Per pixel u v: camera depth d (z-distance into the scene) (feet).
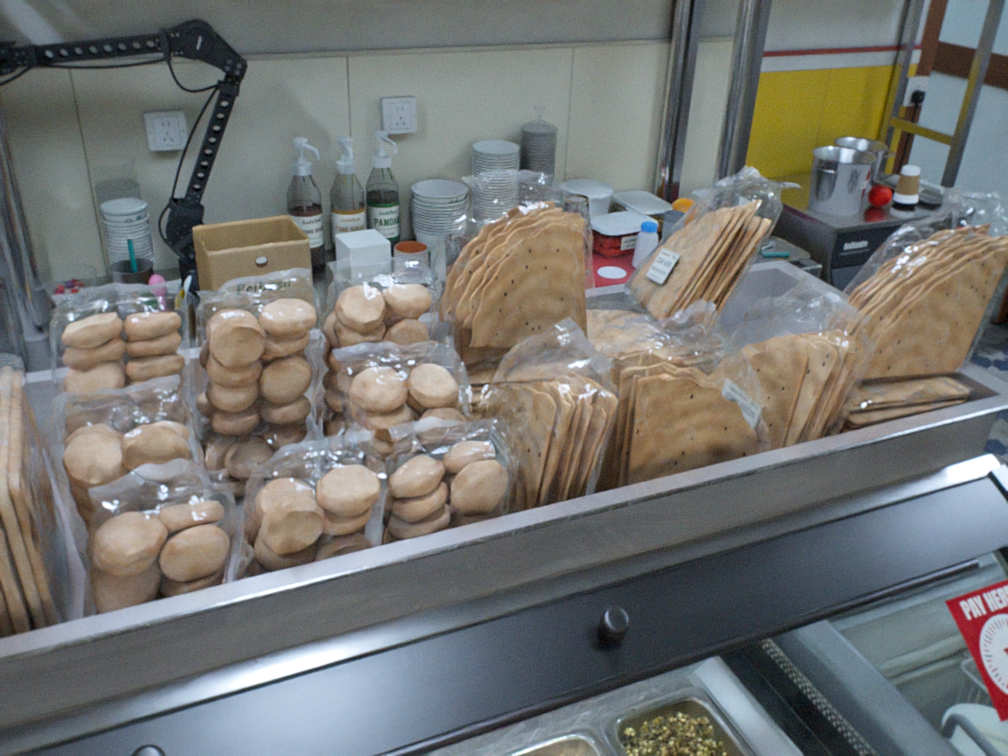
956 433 2.739
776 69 8.831
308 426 2.624
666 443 2.381
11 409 1.937
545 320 2.760
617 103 8.307
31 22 6.236
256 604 1.968
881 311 2.720
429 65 7.453
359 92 7.322
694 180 9.043
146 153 6.887
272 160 7.290
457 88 7.636
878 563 2.528
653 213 8.225
